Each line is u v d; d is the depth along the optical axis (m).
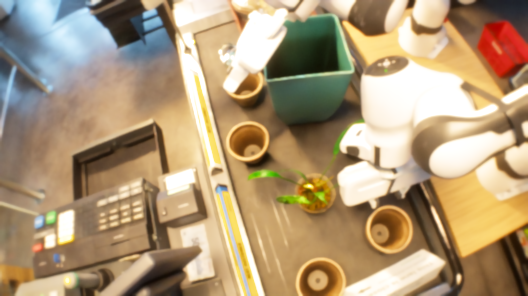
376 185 0.521
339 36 0.653
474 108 0.334
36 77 2.243
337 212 0.754
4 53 1.733
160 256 0.358
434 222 0.691
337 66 0.713
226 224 0.737
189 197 0.727
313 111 0.754
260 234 0.757
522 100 0.244
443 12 0.758
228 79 0.400
